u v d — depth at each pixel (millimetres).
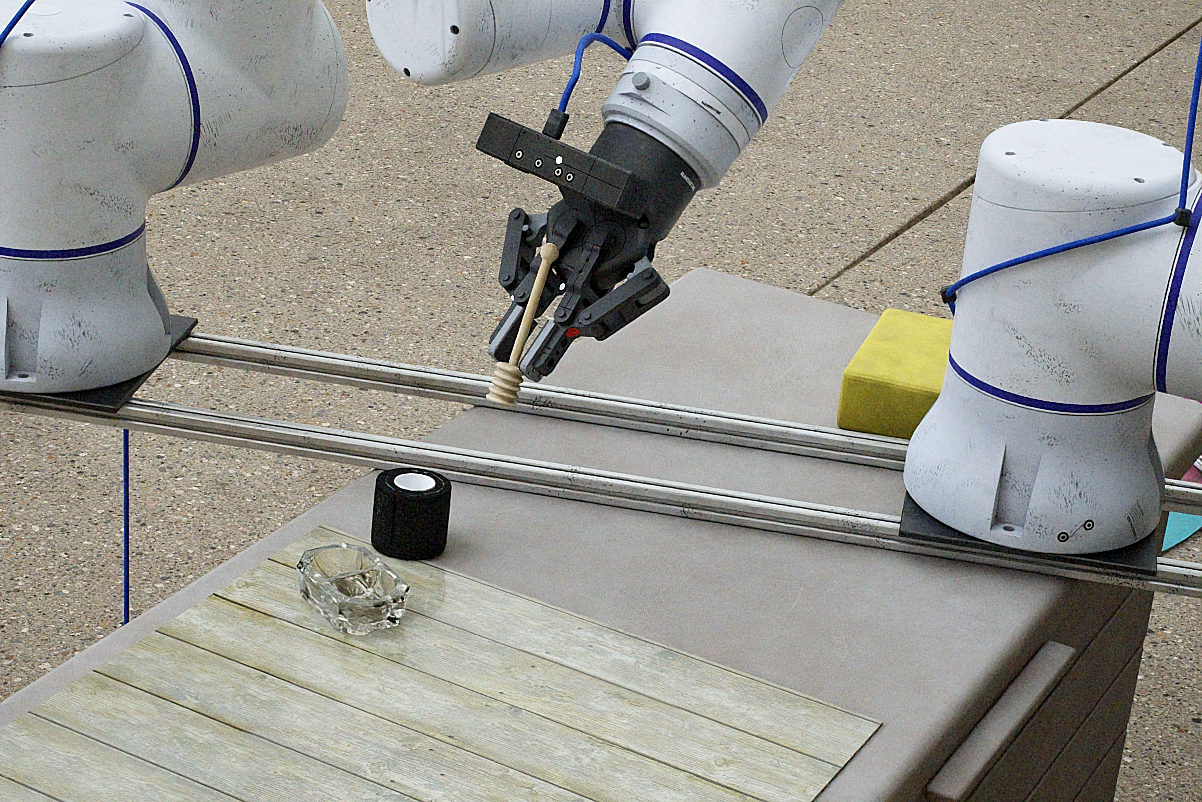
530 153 1546
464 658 1643
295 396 3287
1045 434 1778
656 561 1795
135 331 1940
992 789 1843
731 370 2125
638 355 2139
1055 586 1810
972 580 1806
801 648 1695
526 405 2007
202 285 3615
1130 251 1713
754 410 2052
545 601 1727
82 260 1897
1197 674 2792
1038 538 1790
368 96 4501
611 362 2121
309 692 1589
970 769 1624
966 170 4378
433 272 3733
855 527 1836
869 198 4200
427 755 1532
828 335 2215
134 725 1537
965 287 1799
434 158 4214
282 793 1482
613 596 1741
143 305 1954
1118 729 2208
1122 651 2130
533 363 1575
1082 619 1975
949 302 1841
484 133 1569
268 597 1697
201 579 1720
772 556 1816
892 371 2012
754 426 1976
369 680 1608
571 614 1708
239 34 1945
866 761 1569
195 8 1931
